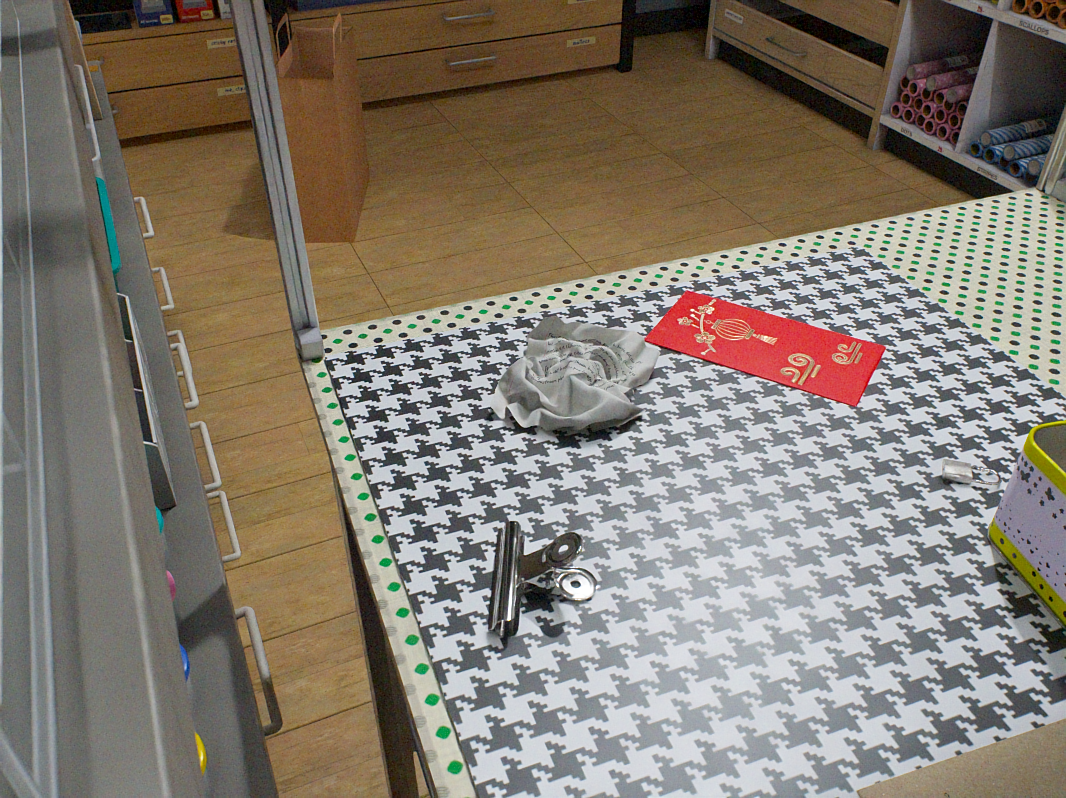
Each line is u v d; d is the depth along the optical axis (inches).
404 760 42.95
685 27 150.43
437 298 87.30
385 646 38.27
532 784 17.87
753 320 30.35
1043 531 20.88
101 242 15.08
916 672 19.84
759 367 28.33
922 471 24.75
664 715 19.03
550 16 126.06
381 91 122.51
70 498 8.84
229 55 112.64
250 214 100.74
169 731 7.22
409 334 30.12
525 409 26.73
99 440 9.50
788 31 122.08
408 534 23.01
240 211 101.30
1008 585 21.70
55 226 13.12
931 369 28.31
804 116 121.89
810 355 28.81
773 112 123.07
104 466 9.20
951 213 36.57
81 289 11.80
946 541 22.78
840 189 104.99
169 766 6.76
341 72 93.31
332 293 88.05
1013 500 21.69
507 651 20.27
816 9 116.36
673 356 28.90
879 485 24.33
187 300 87.13
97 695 7.16
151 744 6.83
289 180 26.28
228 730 26.89
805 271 32.91
